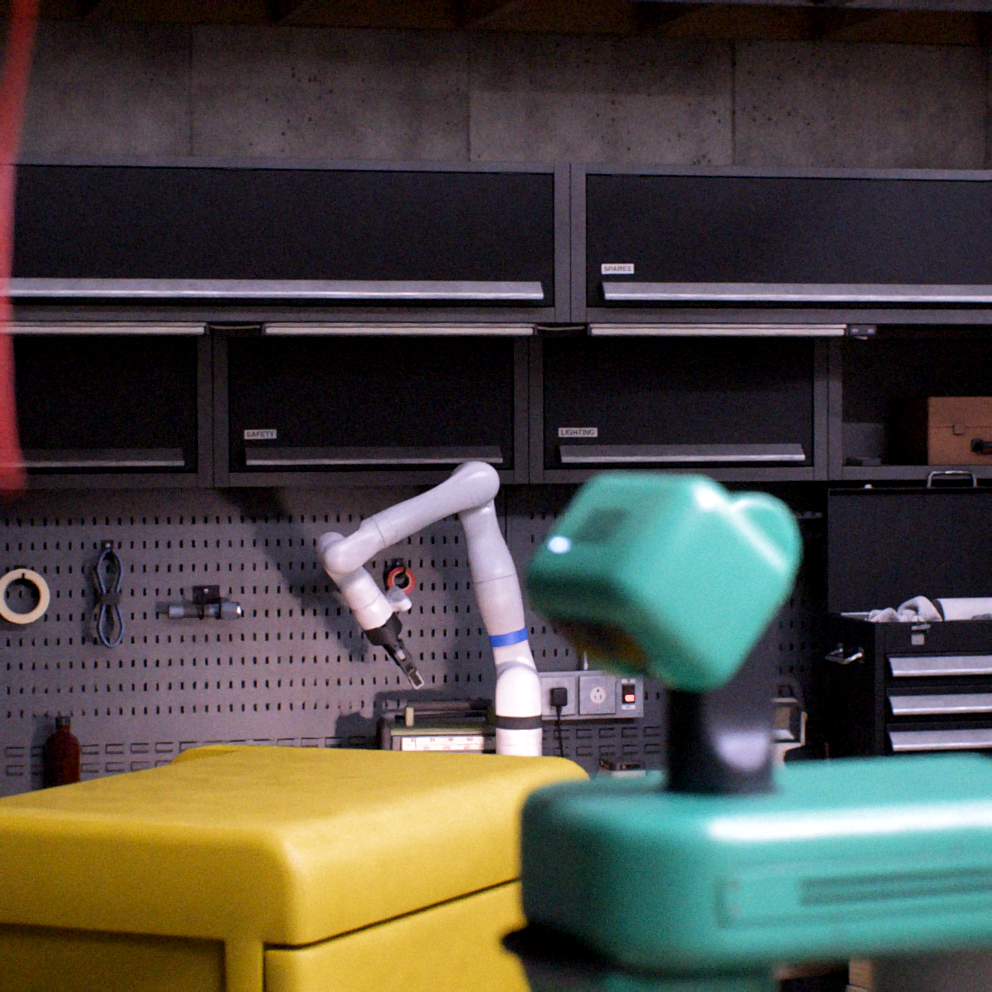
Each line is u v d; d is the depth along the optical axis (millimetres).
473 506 5882
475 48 6402
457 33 6391
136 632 6173
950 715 6105
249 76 6281
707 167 5910
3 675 6107
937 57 6667
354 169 5733
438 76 6383
